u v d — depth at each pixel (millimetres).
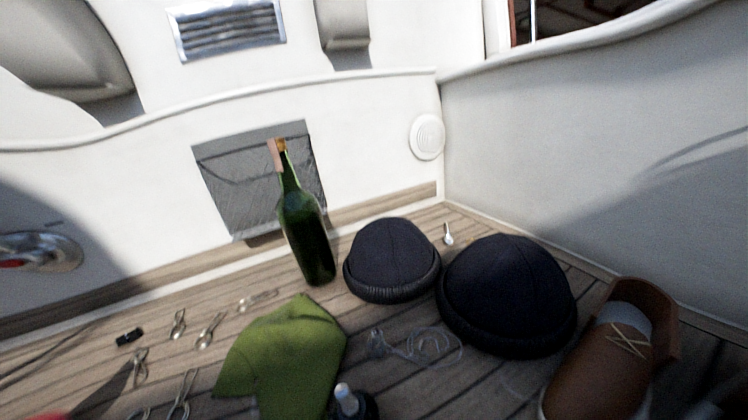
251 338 346
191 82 397
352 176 644
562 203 420
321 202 632
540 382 223
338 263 532
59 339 383
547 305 241
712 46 187
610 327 199
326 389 248
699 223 223
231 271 583
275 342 337
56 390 277
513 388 226
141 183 421
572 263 389
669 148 230
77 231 379
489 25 604
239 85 443
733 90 185
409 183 736
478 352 278
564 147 381
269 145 340
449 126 672
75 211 366
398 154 678
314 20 449
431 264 424
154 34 326
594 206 360
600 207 350
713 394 164
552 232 461
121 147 374
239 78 437
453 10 562
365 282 400
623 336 181
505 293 257
